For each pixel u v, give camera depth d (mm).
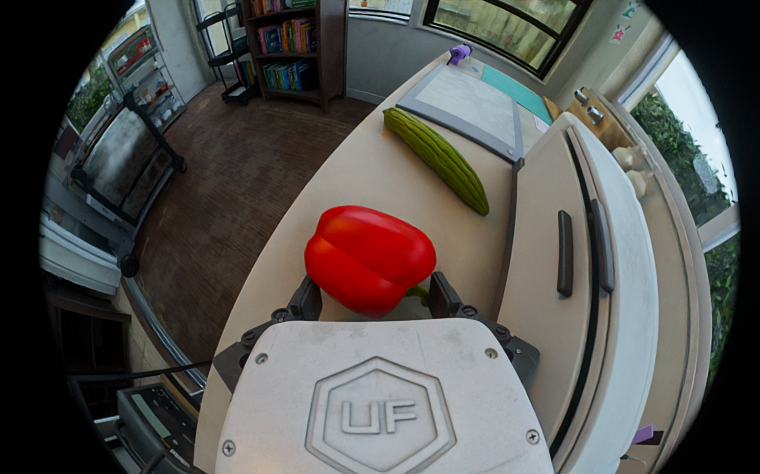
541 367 78
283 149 1113
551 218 125
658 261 146
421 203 209
